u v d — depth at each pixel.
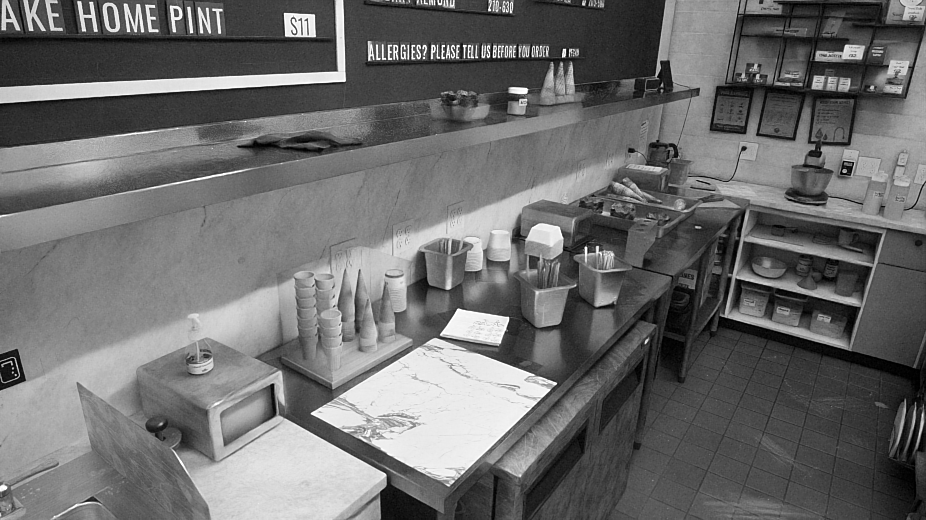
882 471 2.712
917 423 2.579
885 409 3.185
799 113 3.771
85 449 1.304
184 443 1.337
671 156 4.135
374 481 1.249
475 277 2.313
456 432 1.411
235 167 1.210
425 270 2.297
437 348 1.782
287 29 1.549
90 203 0.965
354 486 1.233
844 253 3.555
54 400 1.268
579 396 1.675
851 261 3.458
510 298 2.142
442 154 2.215
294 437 1.373
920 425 2.491
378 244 2.033
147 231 1.354
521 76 2.579
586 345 1.835
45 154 1.155
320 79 1.672
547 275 1.875
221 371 1.357
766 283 3.762
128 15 1.223
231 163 1.243
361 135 1.624
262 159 1.291
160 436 1.267
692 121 4.174
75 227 0.954
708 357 3.653
